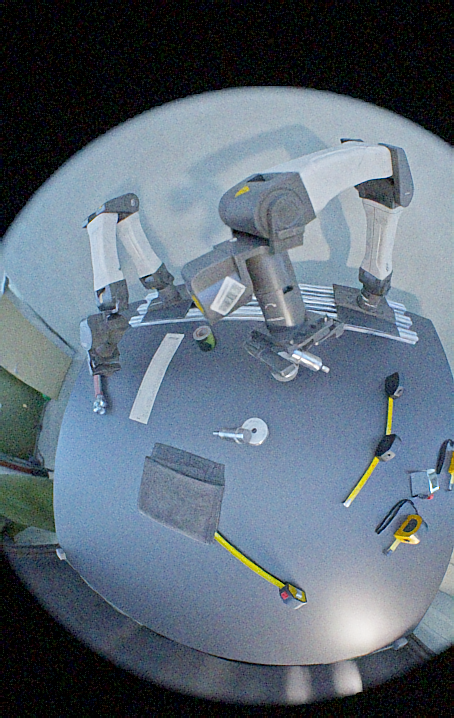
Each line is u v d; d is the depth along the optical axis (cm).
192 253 60.0
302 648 12.4
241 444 36.6
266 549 27.9
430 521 25.2
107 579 19.4
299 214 10.0
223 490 33.1
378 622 13.6
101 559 22.6
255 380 42.0
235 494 32.8
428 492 23.6
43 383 125.0
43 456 119.6
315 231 47.2
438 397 37.2
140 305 54.7
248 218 9.8
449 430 33.3
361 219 37.3
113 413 41.0
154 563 25.3
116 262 22.8
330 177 7.7
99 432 38.9
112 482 33.4
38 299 52.8
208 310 15.1
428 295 55.1
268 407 39.3
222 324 49.6
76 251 37.5
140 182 20.5
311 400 39.4
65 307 76.8
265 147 16.6
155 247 54.0
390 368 41.4
